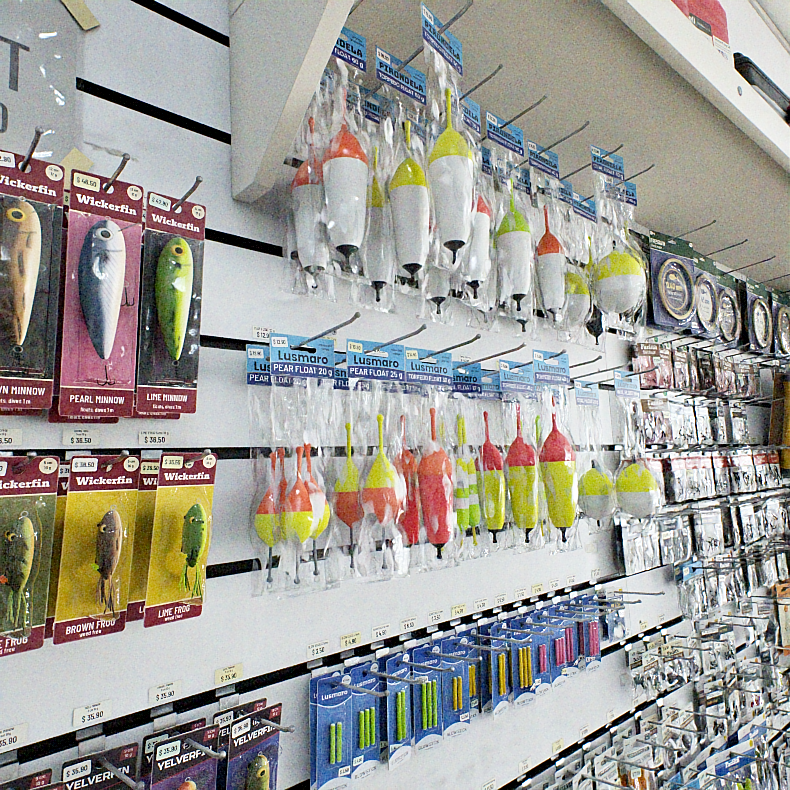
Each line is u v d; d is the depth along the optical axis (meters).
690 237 1.358
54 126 0.525
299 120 0.574
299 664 0.617
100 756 0.468
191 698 0.555
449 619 0.765
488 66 0.749
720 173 1.061
